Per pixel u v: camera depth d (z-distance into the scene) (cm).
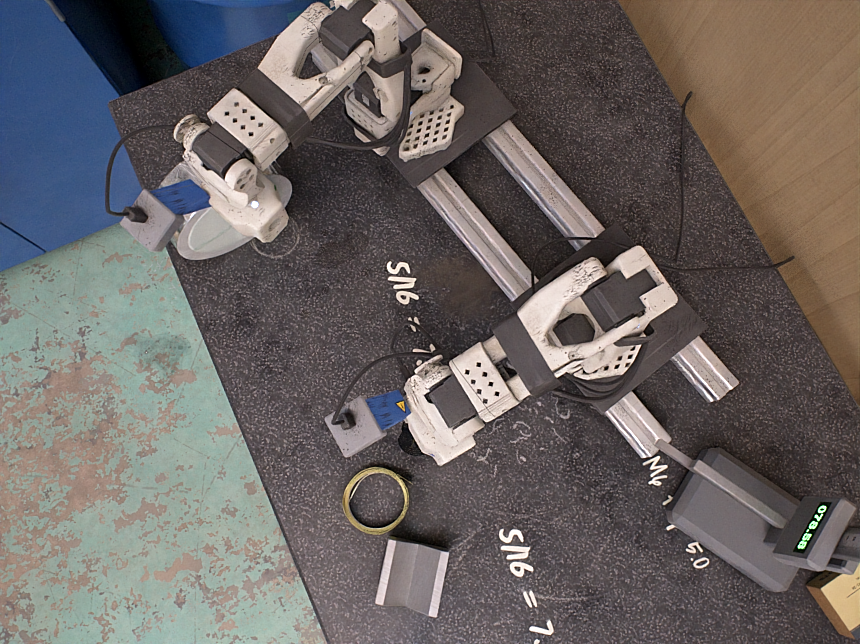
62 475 166.2
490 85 82.7
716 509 73.0
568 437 77.9
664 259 77.2
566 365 52.5
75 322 173.9
